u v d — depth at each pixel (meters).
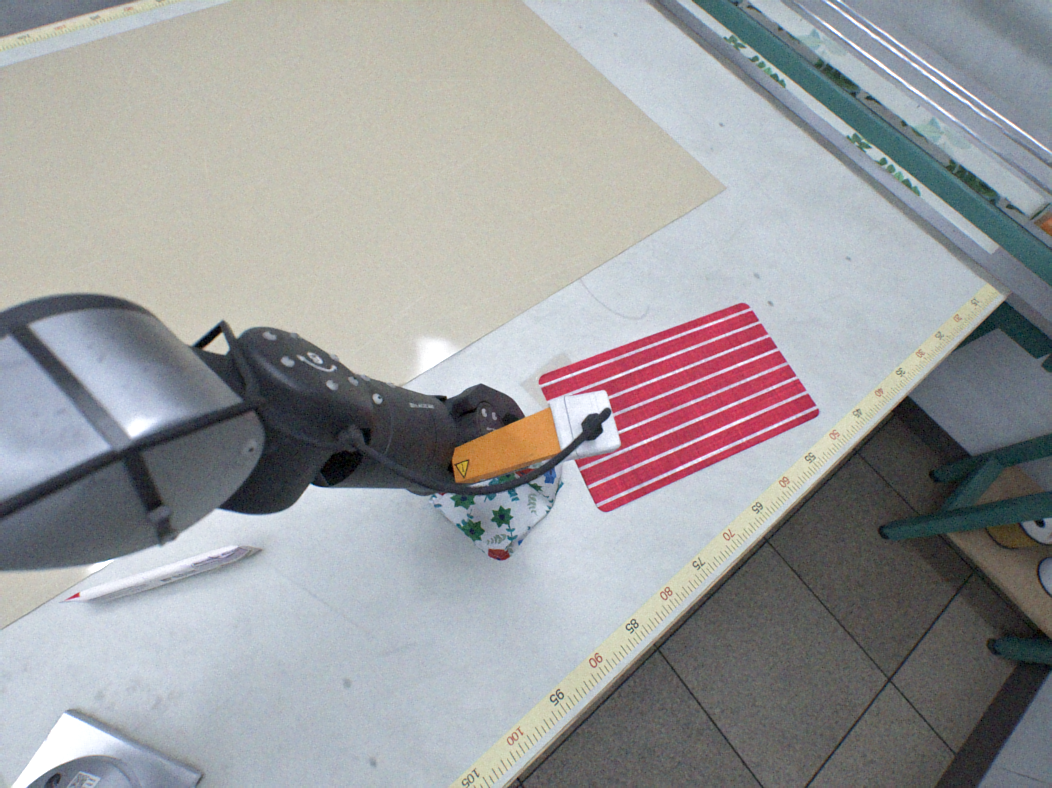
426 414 0.304
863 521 1.459
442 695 0.468
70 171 0.658
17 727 0.427
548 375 0.610
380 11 0.854
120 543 0.157
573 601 0.512
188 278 0.613
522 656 0.488
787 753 1.204
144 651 0.458
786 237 0.745
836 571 1.393
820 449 0.610
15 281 0.588
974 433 1.439
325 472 0.265
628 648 0.500
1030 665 1.310
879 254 0.750
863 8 0.816
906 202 0.802
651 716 1.206
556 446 0.287
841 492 1.489
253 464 0.190
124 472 0.140
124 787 0.402
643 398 0.611
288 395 0.208
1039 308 0.740
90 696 0.441
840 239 0.754
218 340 0.585
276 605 0.484
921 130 0.935
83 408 0.135
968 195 0.699
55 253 0.608
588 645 0.498
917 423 1.565
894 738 1.241
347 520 0.521
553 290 0.661
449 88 0.796
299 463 0.225
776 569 1.378
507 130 0.771
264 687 0.456
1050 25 0.908
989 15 0.963
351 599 0.492
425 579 0.506
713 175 0.778
